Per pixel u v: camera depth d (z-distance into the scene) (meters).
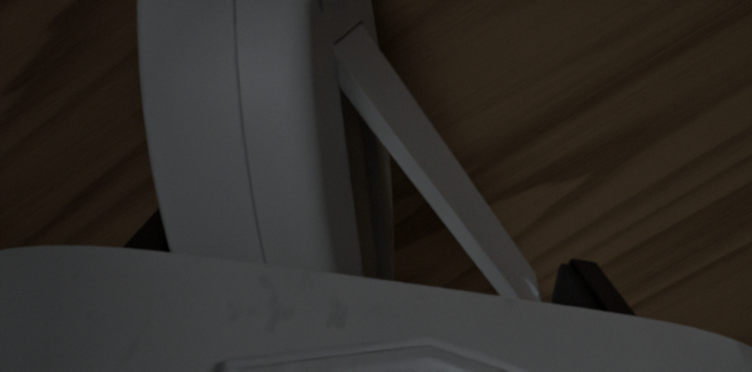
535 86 0.226
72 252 0.090
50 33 0.208
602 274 0.168
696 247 0.252
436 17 0.215
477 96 0.225
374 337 0.084
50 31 0.207
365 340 0.083
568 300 0.167
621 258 0.251
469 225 0.171
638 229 0.247
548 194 0.240
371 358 0.079
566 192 0.240
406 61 0.219
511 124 0.230
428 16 0.215
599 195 0.241
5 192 0.224
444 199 0.163
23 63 0.210
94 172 0.224
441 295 0.100
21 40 0.208
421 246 0.243
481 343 0.089
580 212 0.243
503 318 0.097
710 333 0.110
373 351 0.081
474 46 0.219
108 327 0.075
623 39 0.222
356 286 0.097
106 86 0.215
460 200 0.177
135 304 0.081
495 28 0.218
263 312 0.084
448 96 0.224
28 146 0.219
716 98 0.232
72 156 0.222
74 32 0.208
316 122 0.129
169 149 0.125
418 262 0.245
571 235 0.246
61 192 0.225
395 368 0.080
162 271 0.090
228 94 0.124
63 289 0.081
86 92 0.215
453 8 0.215
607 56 0.224
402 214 0.238
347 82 0.150
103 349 0.072
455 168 0.193
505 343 0.090
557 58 0.223
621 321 0.106
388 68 0.186
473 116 0.227
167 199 0.128
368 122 0.154
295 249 0.133
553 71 0.224
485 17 0.216
